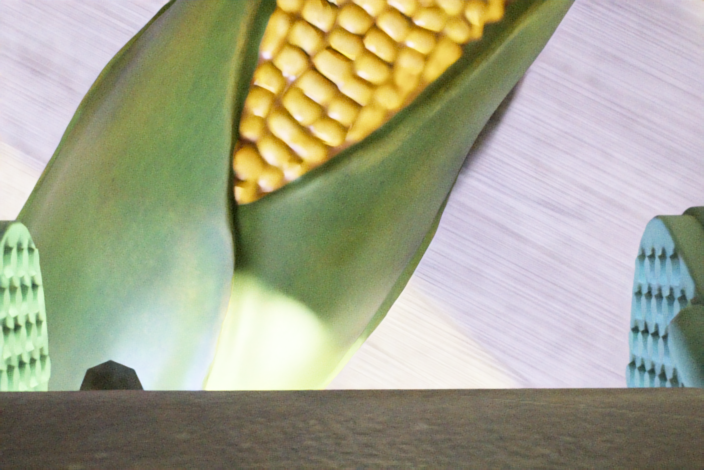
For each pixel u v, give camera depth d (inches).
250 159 8.00
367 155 8.01
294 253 8.23
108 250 8.38
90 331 8.54
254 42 7.95
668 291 5.16
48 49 10.71
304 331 8.61
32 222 9.20
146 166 8.25
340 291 8.55
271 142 7.98
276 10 7.95
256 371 8.65
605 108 9.80
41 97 10.82
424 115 8.00
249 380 8.67
